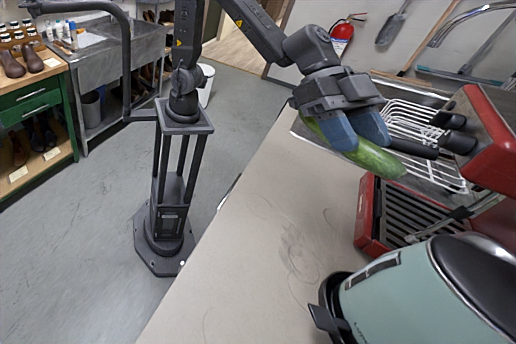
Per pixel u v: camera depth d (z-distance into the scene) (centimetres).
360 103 31.5
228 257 38.6
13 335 89.5
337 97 32.1
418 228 37.6
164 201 91.3
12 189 131.4
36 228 125.8
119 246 116.0
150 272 105.8
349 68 33.1
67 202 138.8
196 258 38.6
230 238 41.2
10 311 95.8
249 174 53.1
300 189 49.1
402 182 49.3
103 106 197.2
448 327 20.0
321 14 204.2
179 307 33.3
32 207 136.9
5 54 113.1
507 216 33.3
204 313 32.6
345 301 29.6
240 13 45.1
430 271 21.6
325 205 45.8
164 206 90.2
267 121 198.7
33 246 117.7
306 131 64.8
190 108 67.2
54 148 159.4
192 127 67.3
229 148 172.4
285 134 64.4
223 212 45.4
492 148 24.6
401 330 23.0
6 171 143.3
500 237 32.8
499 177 24.5
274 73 254.4
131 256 111.9
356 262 37.2
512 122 25.8
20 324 92.2
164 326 31.6
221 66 303.4
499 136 24.8
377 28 178.9
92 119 165.4
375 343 25.4
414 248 24.1
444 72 155.8
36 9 53.4
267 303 33.2
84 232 122.8
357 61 194.7
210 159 163.8
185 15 57.5
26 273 107.5
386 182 45.3
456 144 27.6
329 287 33.2
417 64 168.2
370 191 43.7
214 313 32.5
